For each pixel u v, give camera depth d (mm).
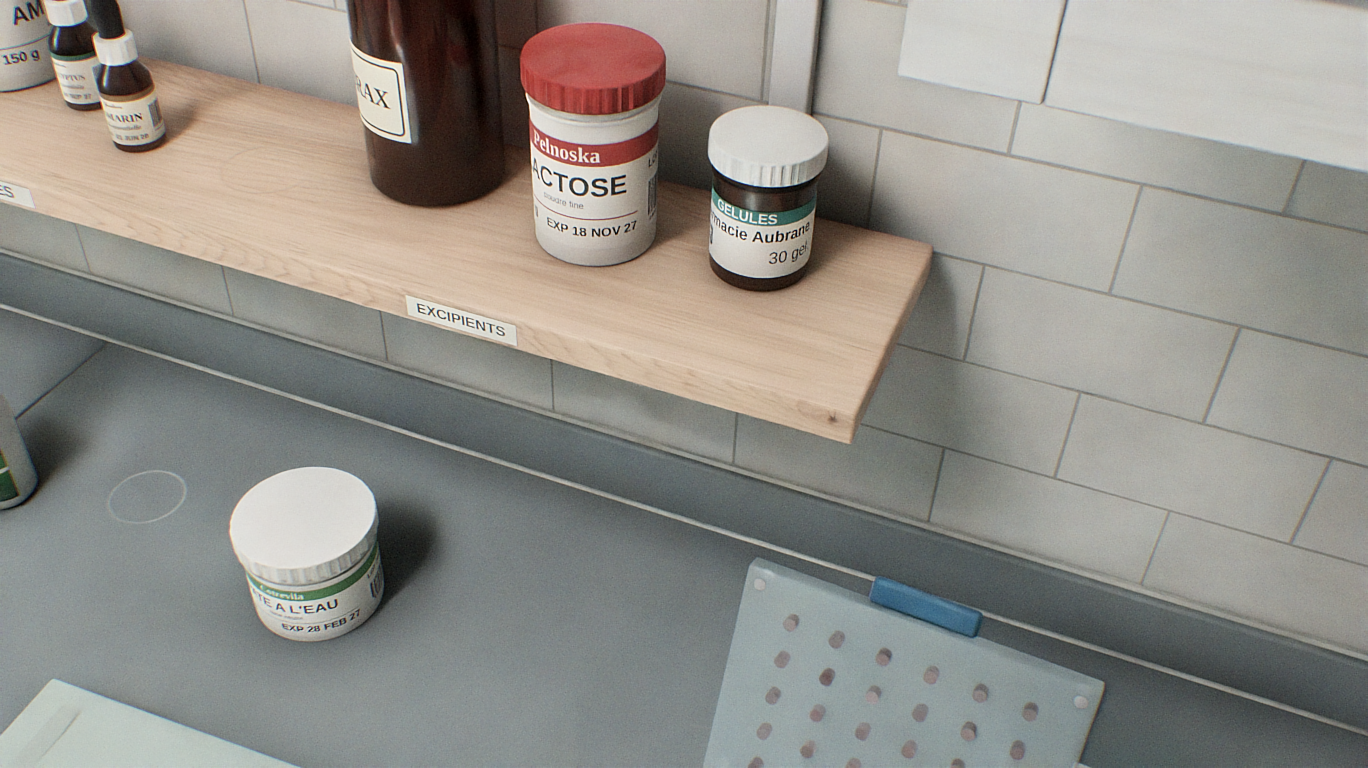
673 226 801
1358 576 837
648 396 983
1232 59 366
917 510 948
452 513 1034
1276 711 911
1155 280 767
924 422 897
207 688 903
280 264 775
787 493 975
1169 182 728
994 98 738
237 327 1107
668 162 849
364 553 910
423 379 1062
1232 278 748
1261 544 851
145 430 1097
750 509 1000
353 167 843
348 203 812
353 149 860
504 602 967
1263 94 369
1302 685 896
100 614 949
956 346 849
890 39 740
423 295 744
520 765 863
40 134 865
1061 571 922
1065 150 740
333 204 810
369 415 1109
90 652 924
